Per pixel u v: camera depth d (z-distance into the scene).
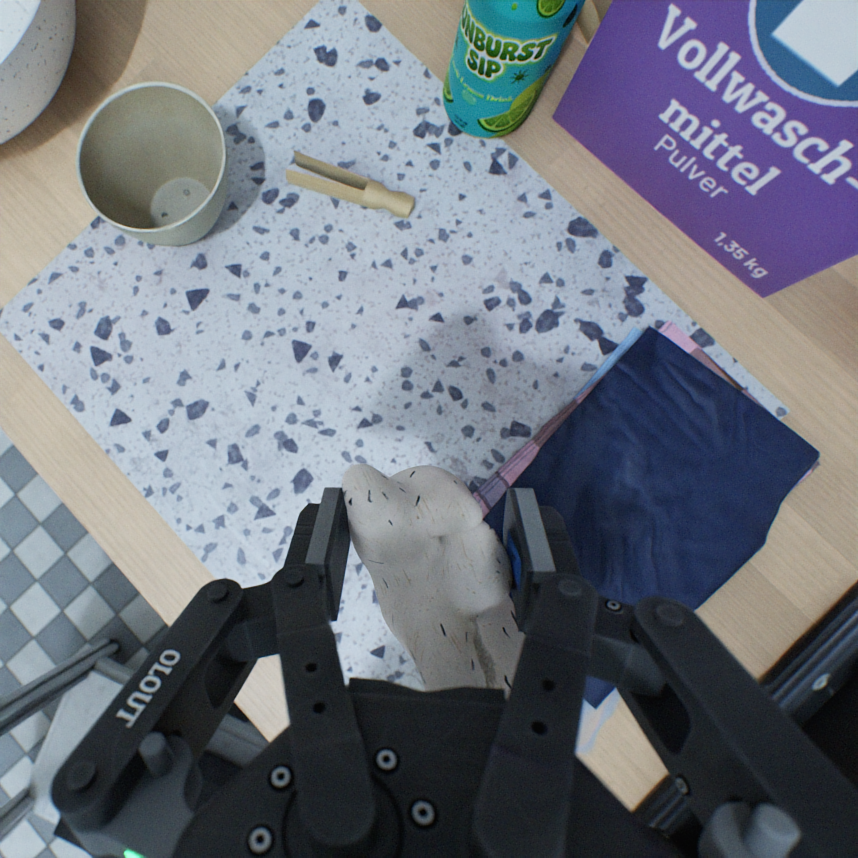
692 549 0.358
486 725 0.100
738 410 0.363
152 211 0.415
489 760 0.086
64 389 0.419
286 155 0.412
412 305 0.398
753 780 0.088
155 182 0.410
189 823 0.093
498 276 0.394
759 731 0.092
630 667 0.117
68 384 0.418
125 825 0.099
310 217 0.408
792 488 0.365
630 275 0.386
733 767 0.092
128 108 0.362
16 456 1.371
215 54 0.423
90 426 0.415
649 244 0.387
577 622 0.115
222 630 0.127
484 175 0.398
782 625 0.367
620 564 0.364
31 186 0.431
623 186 0.391
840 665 0.344
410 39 0.410
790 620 0.367
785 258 0.343
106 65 0.431
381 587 0.168
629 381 0.370
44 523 1.356
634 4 0.299
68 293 0.422
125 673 1.182
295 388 0.403
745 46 0.275
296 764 0.089
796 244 0.331
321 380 0.401
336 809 0.083
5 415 0.424
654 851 0.081
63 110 0.432
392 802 0.091
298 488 0.399
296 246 0.408
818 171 0.292
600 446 0.369
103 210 0.363
